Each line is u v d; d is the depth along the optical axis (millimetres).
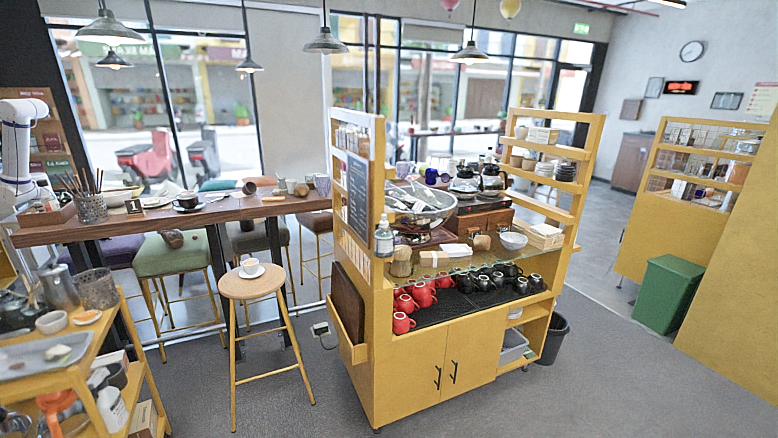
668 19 5167
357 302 1428
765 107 4329
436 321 1510
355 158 1201
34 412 1192
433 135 4757
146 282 1871
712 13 4675
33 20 3014
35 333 1074
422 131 4991
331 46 1652
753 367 1897
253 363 2083
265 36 3805
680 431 1692
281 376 1994
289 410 1782
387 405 1540
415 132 4813
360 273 1388
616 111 6107
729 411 1801
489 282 1729
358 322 1392
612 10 5527
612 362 2138
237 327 2186
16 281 2876
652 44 5421
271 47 3869
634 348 2259
